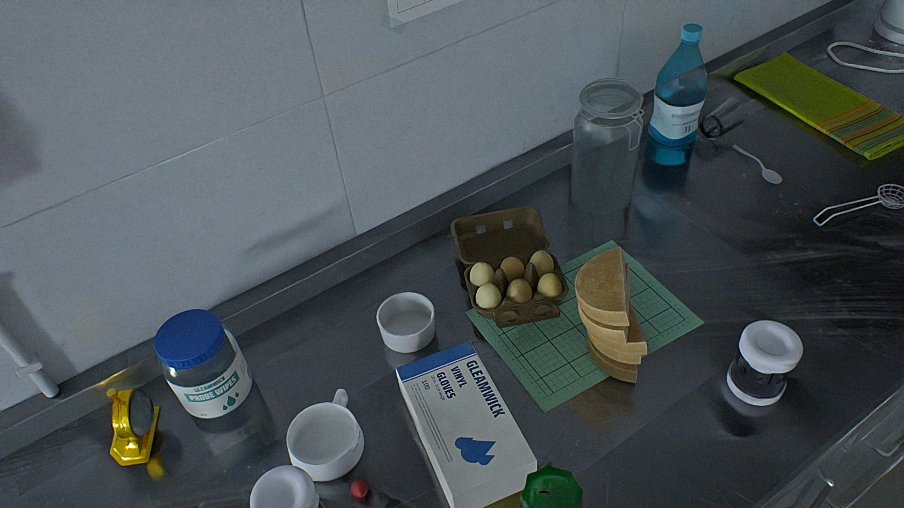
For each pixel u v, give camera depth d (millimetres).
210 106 893
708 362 1006
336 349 1072
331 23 923
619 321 904
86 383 1002
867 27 1634
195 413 971
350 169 1089
